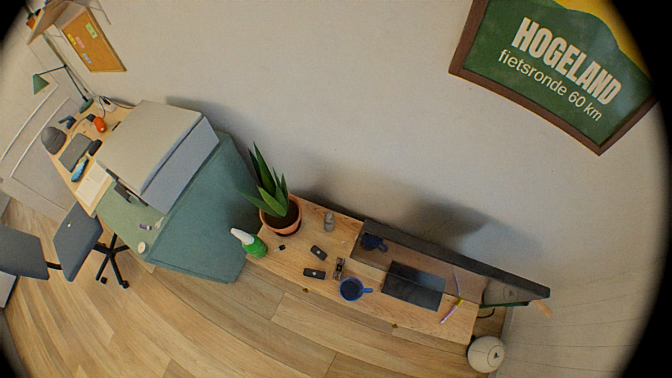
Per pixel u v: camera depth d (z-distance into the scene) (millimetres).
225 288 1204
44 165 947
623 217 253
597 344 336
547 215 431
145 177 505
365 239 528
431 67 319
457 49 255
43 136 739
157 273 1240
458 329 670
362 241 551
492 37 215
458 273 467
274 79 499
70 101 1010
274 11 334
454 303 719
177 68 584
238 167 892
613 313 327
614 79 123
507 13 174
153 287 1195
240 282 1221
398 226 905
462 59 264
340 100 480
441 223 733
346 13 297
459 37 250
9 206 1615
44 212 1012
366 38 326
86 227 884
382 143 542
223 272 1064
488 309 1053
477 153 420
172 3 357
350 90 444
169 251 654
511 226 551
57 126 973
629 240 268
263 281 1222
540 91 230
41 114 807
